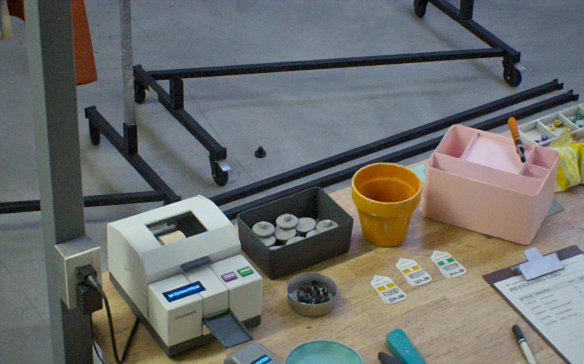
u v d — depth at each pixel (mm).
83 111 5372
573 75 5620
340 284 3230
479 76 5602
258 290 3063
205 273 3055
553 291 3221
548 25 5897
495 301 3197
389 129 5323
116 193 4785
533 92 5481
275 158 5174
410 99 5473
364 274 3258
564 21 5923
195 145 5225
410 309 3172
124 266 3112
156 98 5250
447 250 3327
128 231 3077
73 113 2801
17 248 4771
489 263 3295
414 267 3276
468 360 3055
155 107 5401
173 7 5947
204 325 3037
